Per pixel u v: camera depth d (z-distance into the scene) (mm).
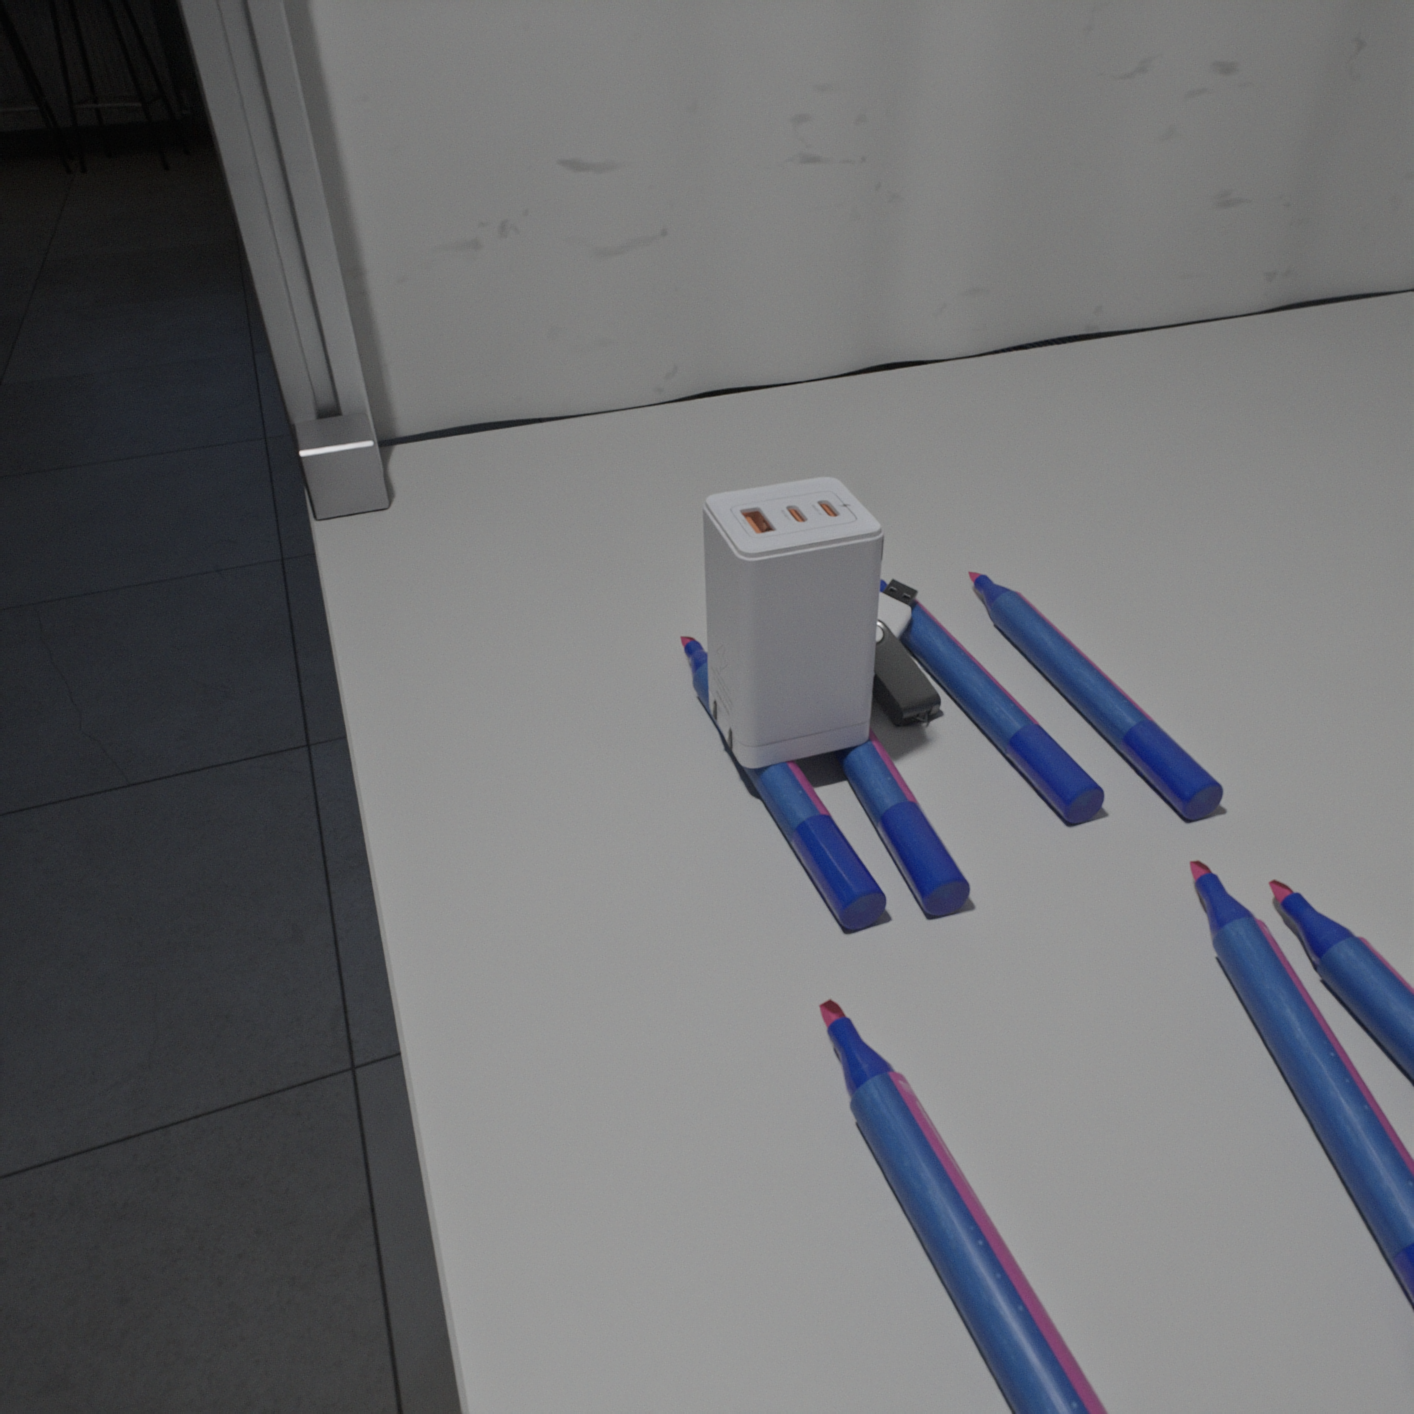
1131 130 692
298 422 560
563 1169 278
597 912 346
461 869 361
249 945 1504
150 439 2831
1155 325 774
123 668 2025
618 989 322
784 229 642
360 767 403
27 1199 1221
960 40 621
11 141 5551
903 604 446
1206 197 731
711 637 378
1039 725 394
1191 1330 246
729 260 645
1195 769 373
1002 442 622
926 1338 246
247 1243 1180
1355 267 815
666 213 612
